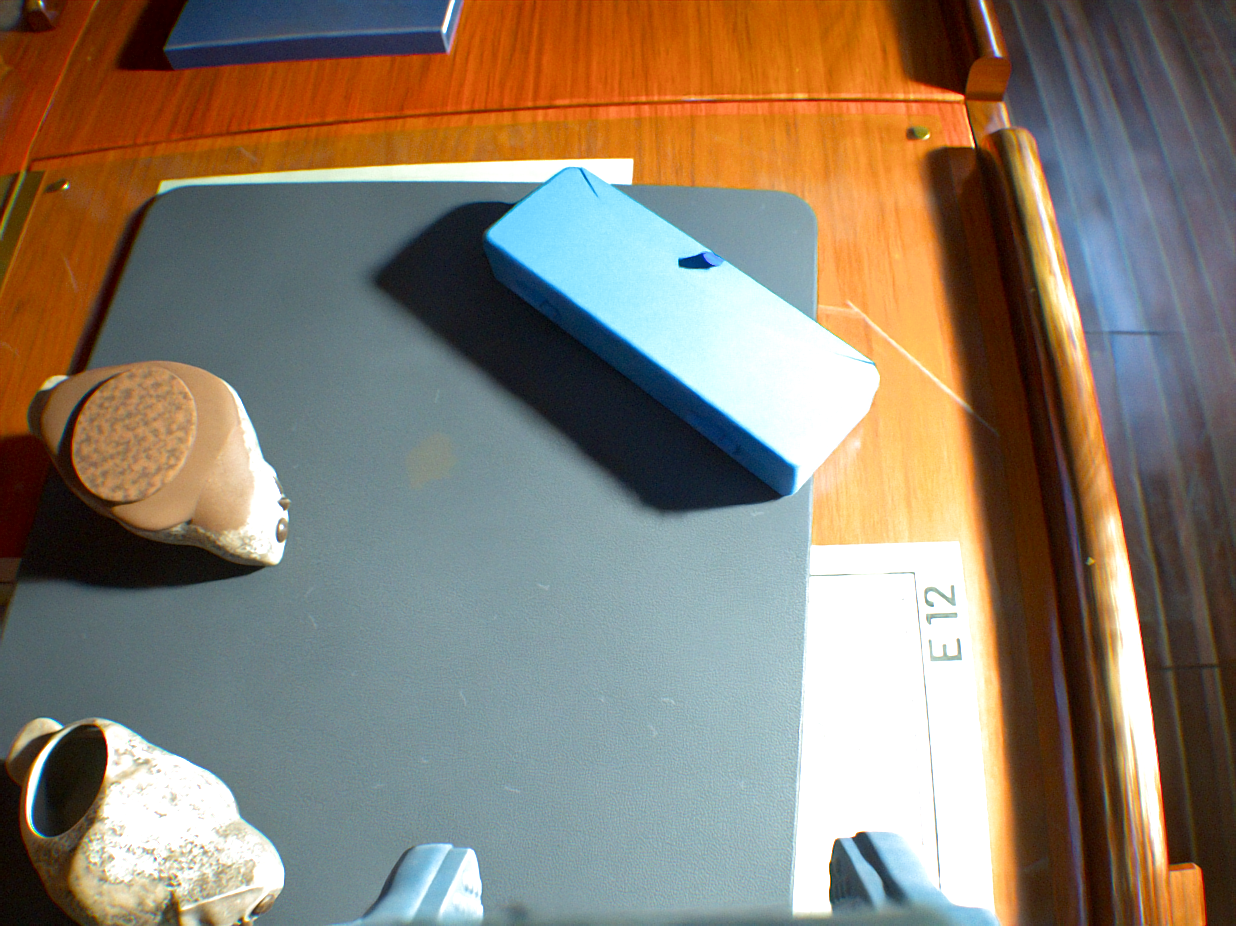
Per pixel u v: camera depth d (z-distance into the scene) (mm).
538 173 480
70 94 540
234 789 361
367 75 520
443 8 514
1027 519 390
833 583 385
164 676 381
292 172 494
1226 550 1245
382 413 424
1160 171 1515
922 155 471
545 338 433
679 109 492
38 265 485
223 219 477
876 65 498
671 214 457
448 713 369
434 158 490
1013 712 359
